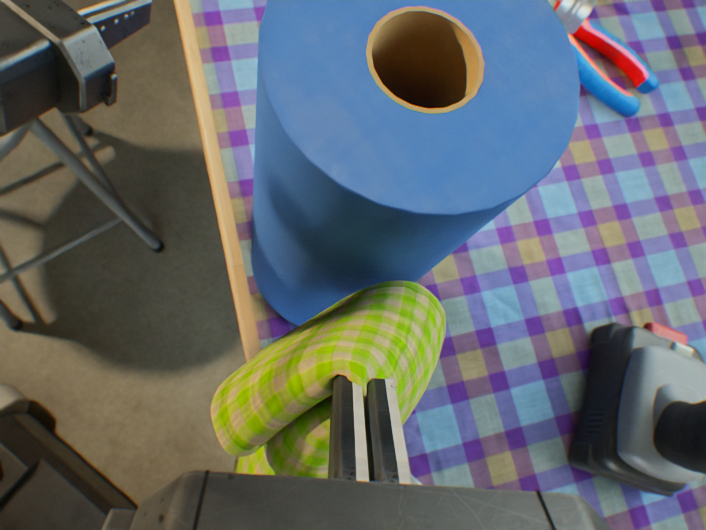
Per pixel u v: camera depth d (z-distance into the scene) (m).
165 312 1.331
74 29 0.308
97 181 1.016
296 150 0.202
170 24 1.527
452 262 0.502
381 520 0.123
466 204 0.204
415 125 0.209
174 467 1.248
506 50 0.225
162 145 1.436
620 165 0.556
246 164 0.495
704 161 0.573
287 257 0.314
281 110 0.202
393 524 0.122
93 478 1.111
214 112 0.503
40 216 1.343
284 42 0.210
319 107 0.205
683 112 0.585
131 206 1.383
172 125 1.454
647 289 0.525
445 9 0.225
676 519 0.473
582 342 0.501
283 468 0.235
